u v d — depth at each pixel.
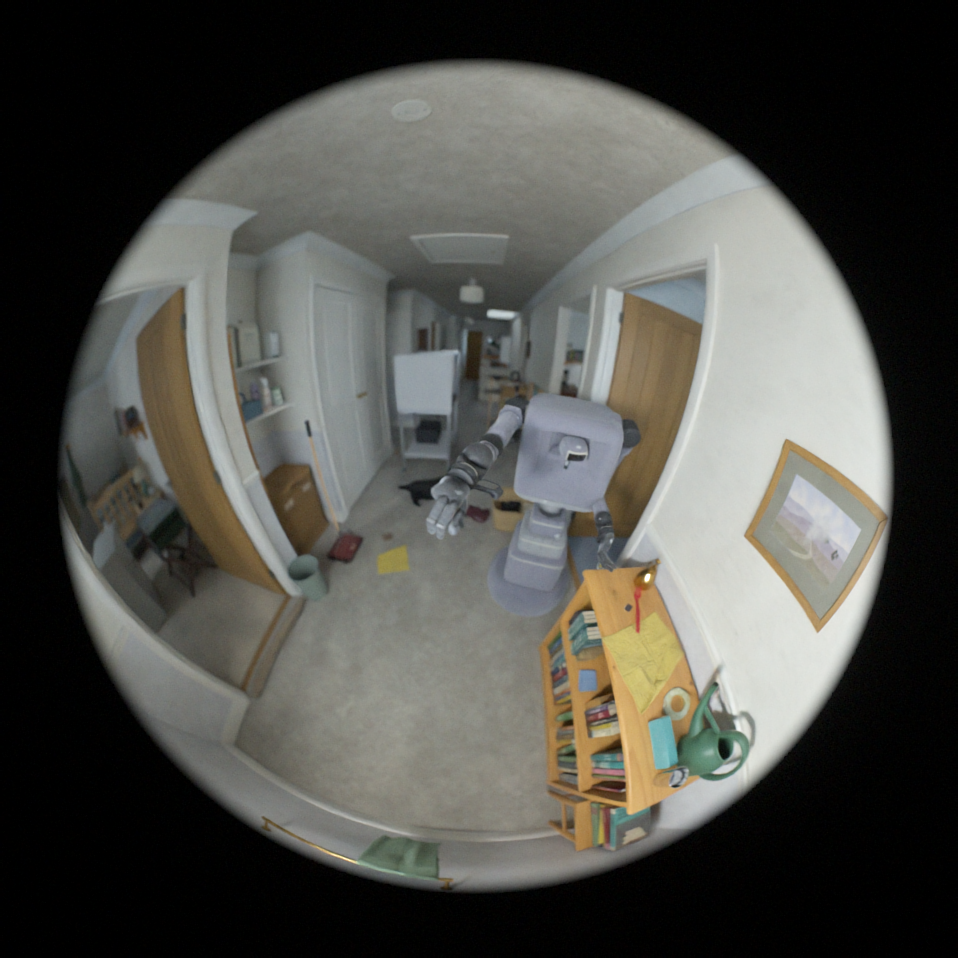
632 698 0.392
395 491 2.535
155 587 0.739
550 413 0.877
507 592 1.403
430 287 2.871
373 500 2.372
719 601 0.418
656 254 0.601
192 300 0.359
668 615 0.604
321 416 1.601
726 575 0.420
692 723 0.226
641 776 0.176
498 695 0.965
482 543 1.978
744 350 0.351
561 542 1.237
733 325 0.364
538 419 0.887
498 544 1.976
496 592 1.460
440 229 1.096
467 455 0.529
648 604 0.657
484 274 2.193
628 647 0.533
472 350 8.707
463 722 0.825
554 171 0.423
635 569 0.801
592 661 0.787
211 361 0.594
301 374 1.365
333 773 0.428
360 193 0.553
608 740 0.464
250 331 0.940
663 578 0.706
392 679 0.995
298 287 1.038
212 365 0.607
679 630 0.542
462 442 3.747
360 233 0.999
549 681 0.973
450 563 1.777
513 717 0.851
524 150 0.322
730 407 0.449
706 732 0.170
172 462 0.725
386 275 2.038
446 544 1.944
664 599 0.669
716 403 0.507
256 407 1.119
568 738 0.595
